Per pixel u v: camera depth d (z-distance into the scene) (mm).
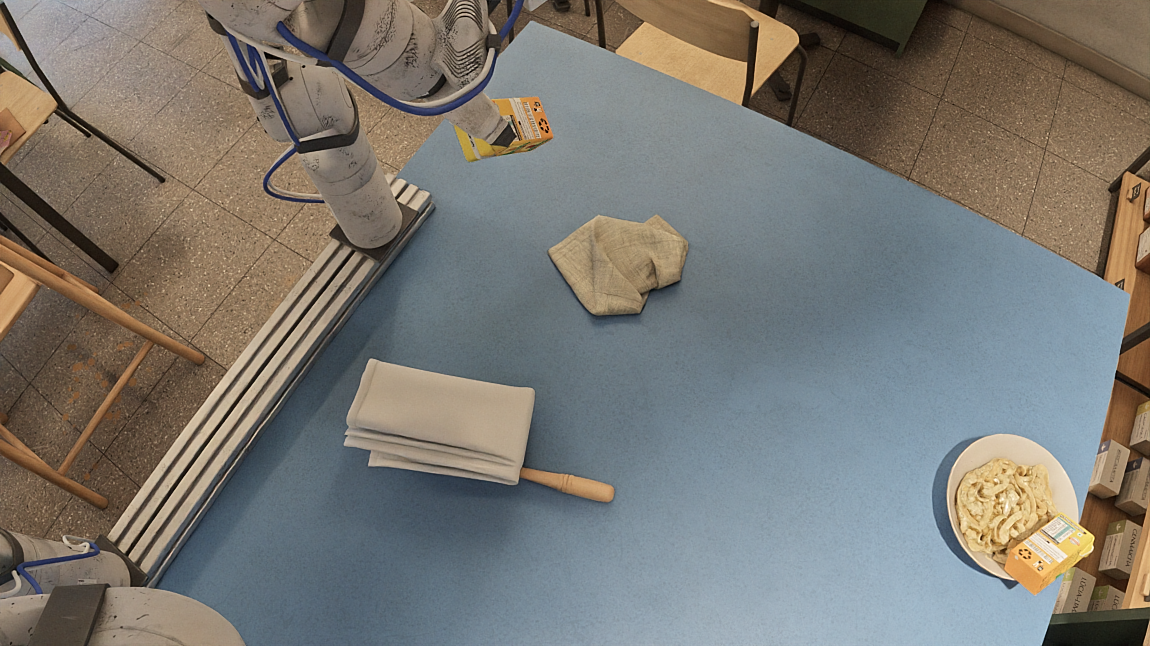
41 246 2038
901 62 2260
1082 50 2212
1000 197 2016
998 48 2294
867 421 924
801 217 1065
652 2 1369
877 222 1059
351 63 477
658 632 819
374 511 890
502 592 844
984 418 919
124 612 230
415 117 2195
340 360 983
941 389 939
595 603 836
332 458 921
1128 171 1915
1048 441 900
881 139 2116
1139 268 1758
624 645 813
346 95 767
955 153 2090
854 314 993
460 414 881
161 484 875
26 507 1673
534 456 917
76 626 212
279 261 1980
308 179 2104
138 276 1975
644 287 999
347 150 810
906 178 2051
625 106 1168
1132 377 1630
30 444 1751
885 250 1037
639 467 907
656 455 914
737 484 894
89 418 1783
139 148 2193
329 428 940
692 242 1050
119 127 2240
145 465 1724
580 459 914
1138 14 1987
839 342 975
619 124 1151
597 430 930
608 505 887
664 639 815
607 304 984
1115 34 2096
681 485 896
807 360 964
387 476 910
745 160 1114
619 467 908
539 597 840
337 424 942
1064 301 992
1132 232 1819
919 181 2045
